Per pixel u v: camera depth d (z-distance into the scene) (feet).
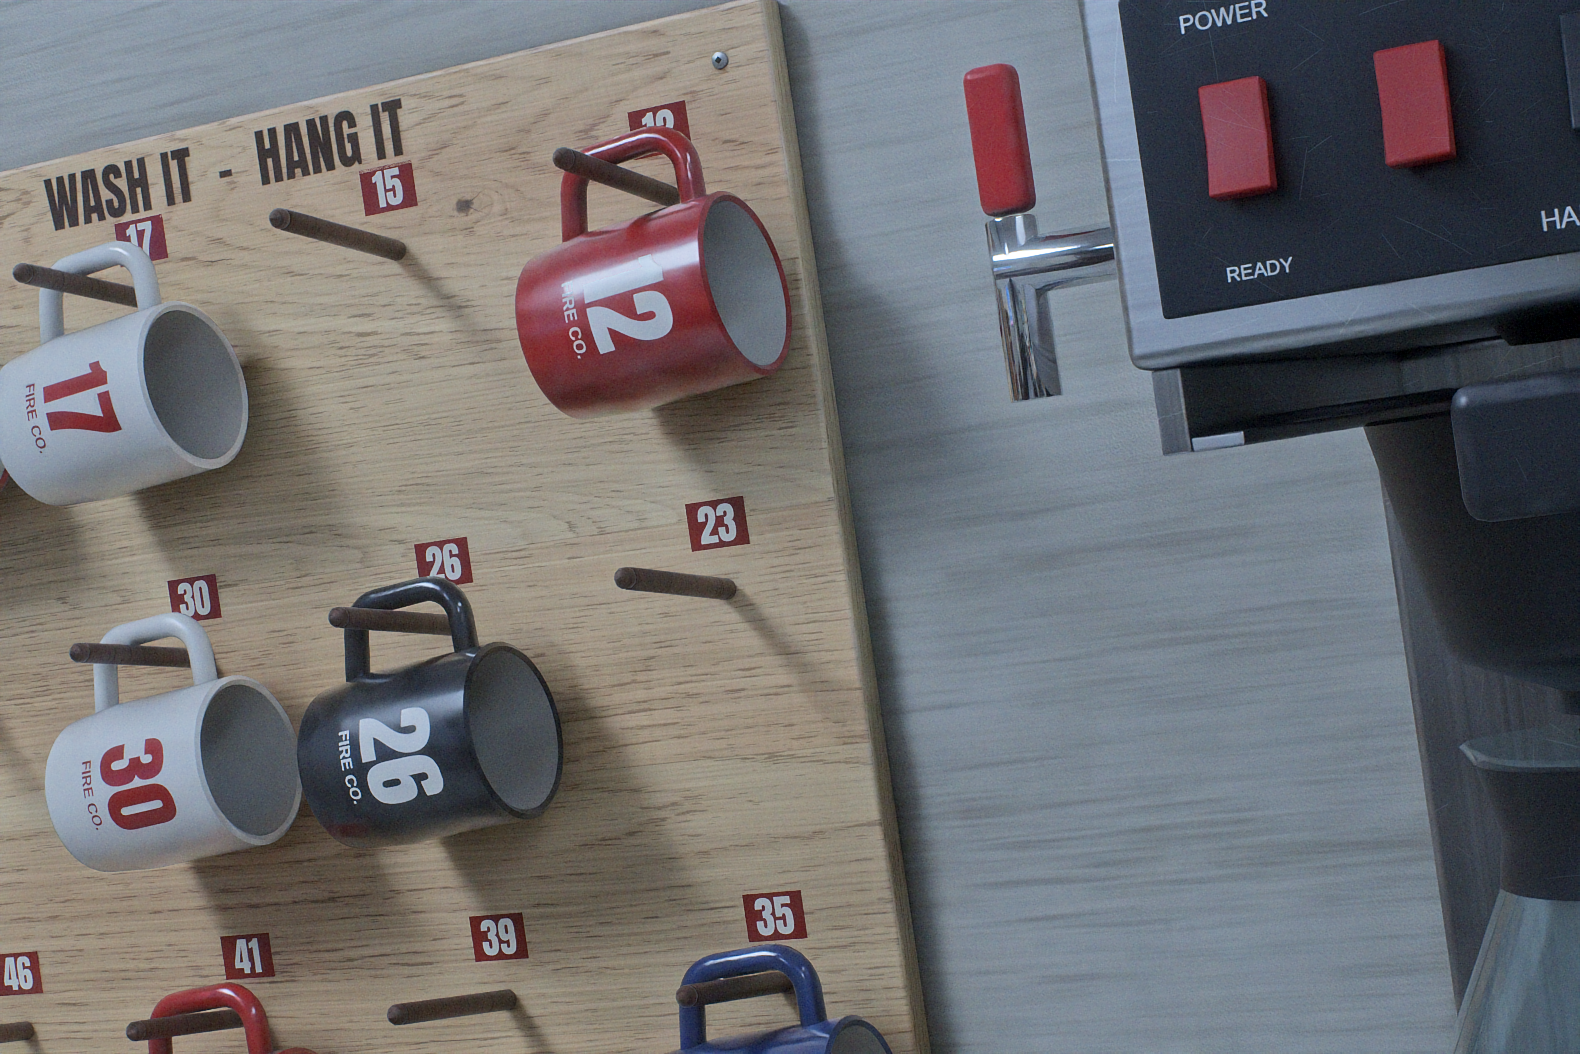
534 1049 4.531
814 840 4.293
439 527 4.536
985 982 4.256
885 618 4.282
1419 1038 3.981
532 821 4.502
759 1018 4.355
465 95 4.458
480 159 4.455
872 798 4.247
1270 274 2.341
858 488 4.285
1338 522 3.977
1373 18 2.291
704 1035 4.216
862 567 4.292
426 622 4.442
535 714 4.439
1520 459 2.207
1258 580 4.032
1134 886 4.144
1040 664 4.182
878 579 4.282
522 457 4.461
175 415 4.688
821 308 4.277
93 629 4.845
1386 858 3.983
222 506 4.712
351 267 4.571
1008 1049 4.248
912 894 4.296
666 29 4.300
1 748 4.949
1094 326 4.109
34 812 4.928
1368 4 2.292
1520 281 2.262
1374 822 3.986
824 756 4.276
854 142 4.247
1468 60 2.261
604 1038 4.475
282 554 4.668
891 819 4.272
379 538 4.586
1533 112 2.243
